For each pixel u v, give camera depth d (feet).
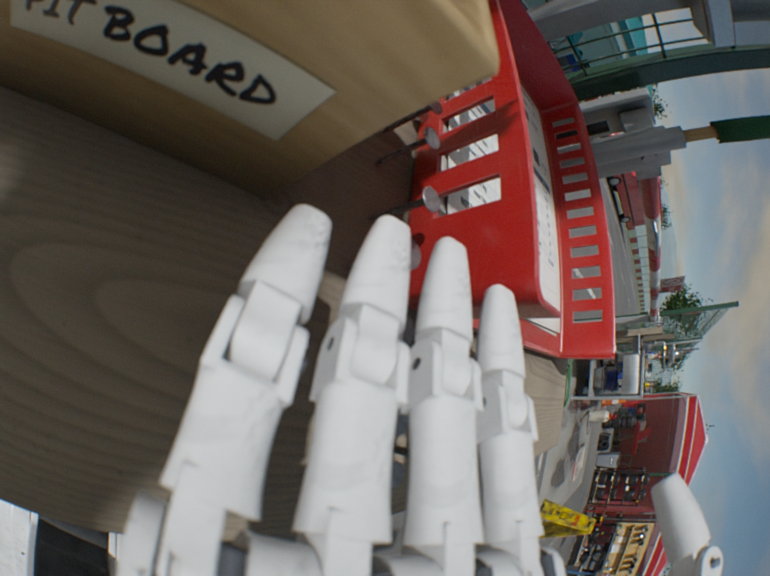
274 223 0.353
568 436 10.170
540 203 0.984
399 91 0.184
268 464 0.305
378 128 0.221
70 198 0.187
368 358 0.192
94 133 0.201
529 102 1.161
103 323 0.208
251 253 0.329
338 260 0.412
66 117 0.173
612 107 1.837
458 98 0.503
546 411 0.926
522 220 0.357
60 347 0.171
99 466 0.173
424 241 0.466
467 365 0.234
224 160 0.272
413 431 0.198
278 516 0.296
